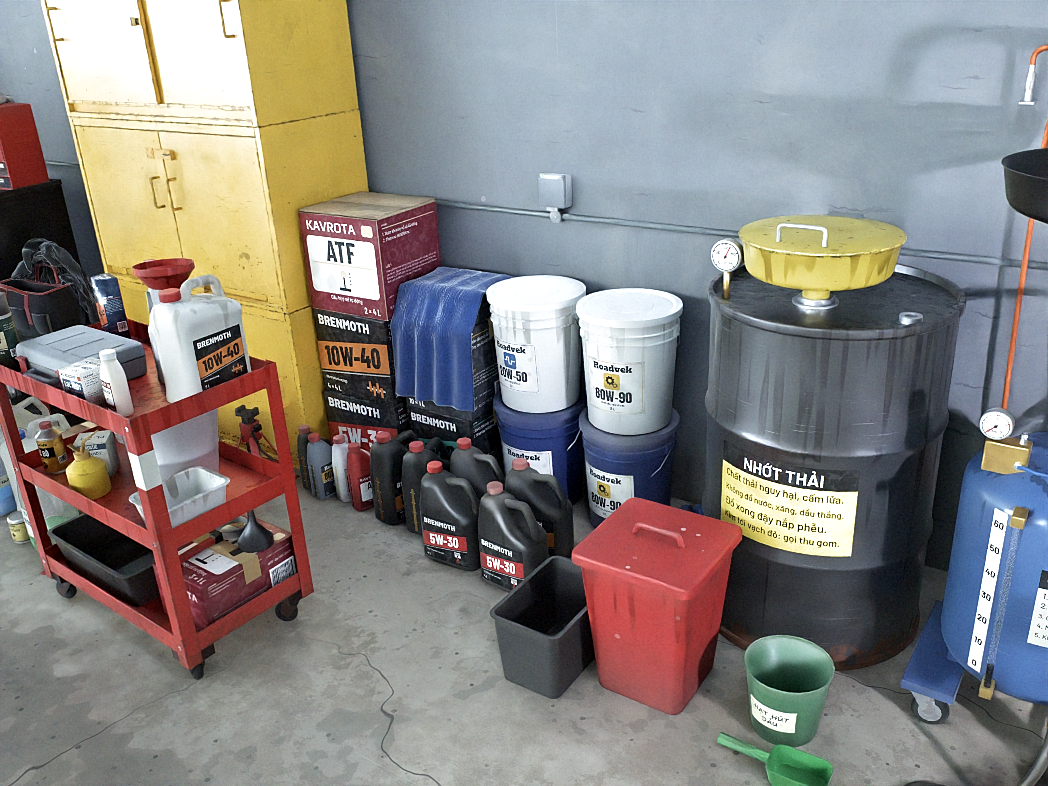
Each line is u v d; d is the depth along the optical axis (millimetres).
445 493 2683
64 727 2212
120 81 3158
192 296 2172
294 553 2473
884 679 2239
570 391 2880
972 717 2113
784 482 2114
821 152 2406
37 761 2115
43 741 2172
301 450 3167
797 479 2095
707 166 2593
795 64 2364
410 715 2198
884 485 2080
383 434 2914
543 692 2227
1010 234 2229
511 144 2928
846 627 2225
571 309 2764
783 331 1977
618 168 2749
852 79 2302
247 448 3209
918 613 2424
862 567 2152
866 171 2361
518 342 2775
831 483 2074
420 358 2957
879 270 1977
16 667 2422
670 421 2785
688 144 2601
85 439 2325
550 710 2192
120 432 2038
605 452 2734
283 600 2485
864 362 1954
